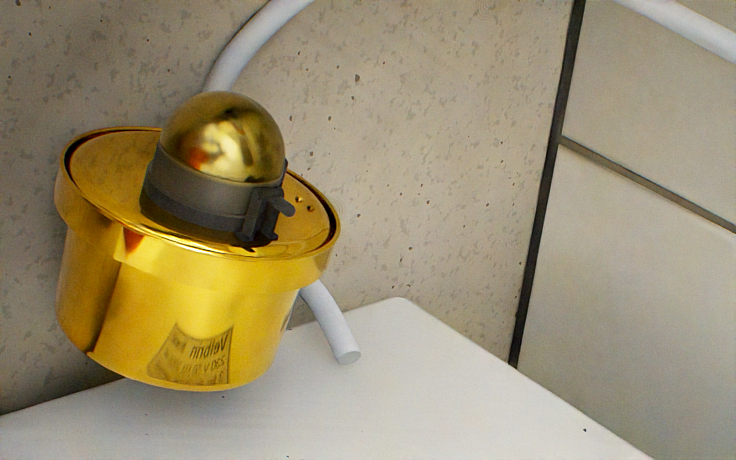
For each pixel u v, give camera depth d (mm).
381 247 486
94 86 383
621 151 501
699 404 507
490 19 471
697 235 487
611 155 504
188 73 401
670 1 397
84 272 366
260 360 384
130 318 363
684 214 489
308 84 432
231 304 364
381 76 450
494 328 550
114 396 403
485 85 484
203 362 371
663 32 475
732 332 488
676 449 520
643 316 514
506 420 421
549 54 498
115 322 365
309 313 478
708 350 497
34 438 382
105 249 352
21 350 408
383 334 451
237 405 408
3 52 361
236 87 415
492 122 495
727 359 493
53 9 365
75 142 378
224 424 399
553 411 428
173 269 350
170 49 394
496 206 517
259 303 369
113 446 384
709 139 473
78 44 374
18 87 368
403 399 422
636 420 530
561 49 501
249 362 380
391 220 484
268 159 356
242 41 402
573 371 546
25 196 385
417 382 431
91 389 405
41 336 410
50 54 370
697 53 468
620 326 523
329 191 458
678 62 474
